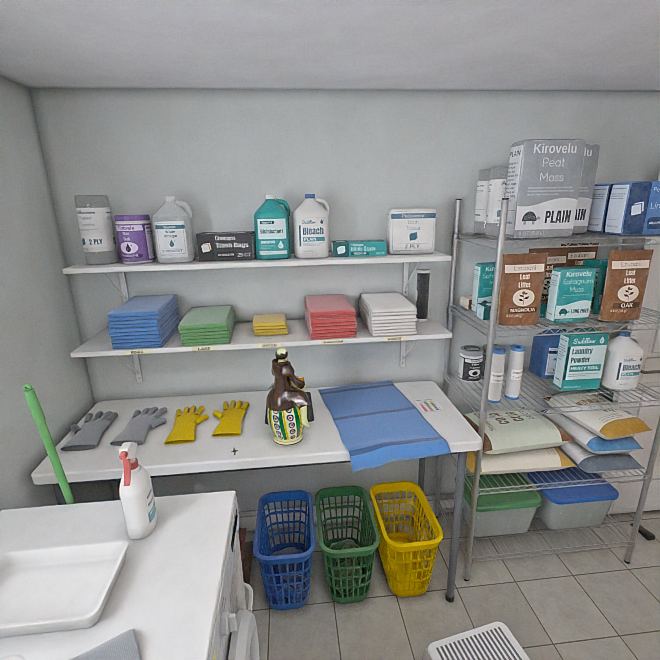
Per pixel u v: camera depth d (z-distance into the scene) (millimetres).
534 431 1985
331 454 1606
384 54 1370
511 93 1872
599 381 1972
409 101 1839
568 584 2039
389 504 2458
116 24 1102
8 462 1451
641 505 2040
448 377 2206
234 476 2310
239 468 1582
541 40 1274
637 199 1622
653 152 2017
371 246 1807
